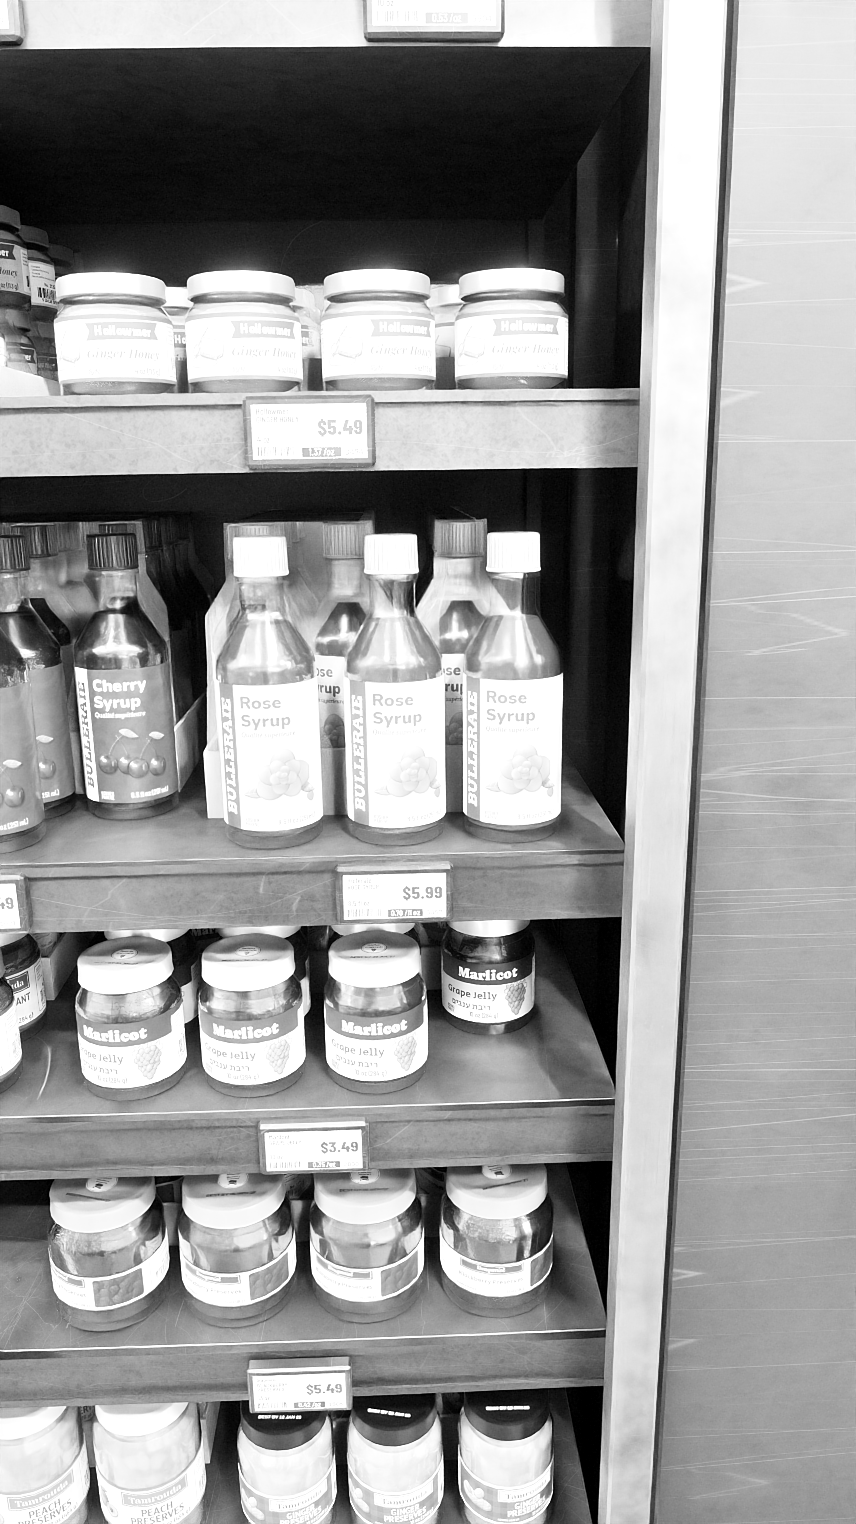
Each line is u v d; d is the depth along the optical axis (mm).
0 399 559
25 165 734
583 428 578
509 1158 688
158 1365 724
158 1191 815
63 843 668
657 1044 604
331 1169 677
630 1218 633
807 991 648
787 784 613
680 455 521
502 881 643
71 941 875
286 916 644
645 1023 600
